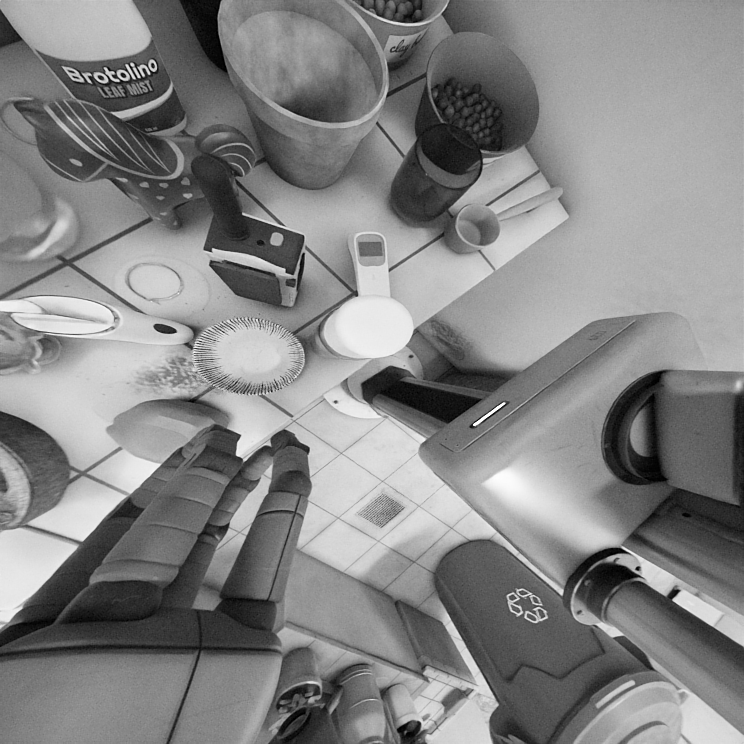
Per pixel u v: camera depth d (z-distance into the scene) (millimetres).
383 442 1227
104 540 104
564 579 224
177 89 252
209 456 99
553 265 505
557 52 290
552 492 200
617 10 247
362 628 1016
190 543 76
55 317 131
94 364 261
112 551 69
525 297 619
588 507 215
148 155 175
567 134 340
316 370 325
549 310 605
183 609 67
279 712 710
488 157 305
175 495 83
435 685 1140
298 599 929
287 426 1091
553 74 305
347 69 225
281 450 138
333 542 1220
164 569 68
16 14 157
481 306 754
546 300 586
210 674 56
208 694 54
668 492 245
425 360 1235
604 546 228
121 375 269
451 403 643
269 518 97
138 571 65
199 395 291
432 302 358
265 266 173
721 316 398
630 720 743
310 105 261
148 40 187
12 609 263
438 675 1138
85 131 149
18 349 228
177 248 268
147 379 275
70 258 246
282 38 209
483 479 180
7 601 249
